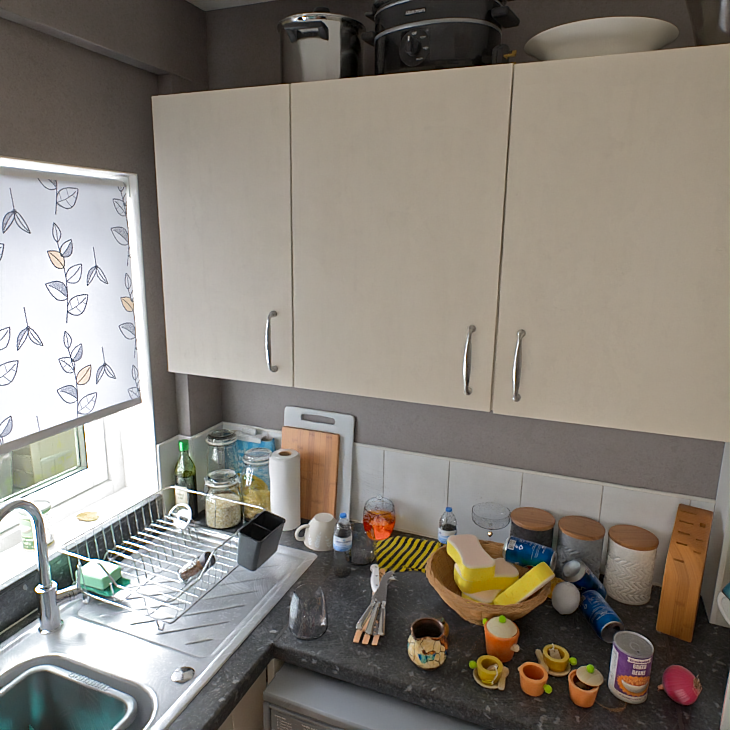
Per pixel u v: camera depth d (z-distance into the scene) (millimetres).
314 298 1384
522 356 1226
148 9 1482
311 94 1285
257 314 1454
